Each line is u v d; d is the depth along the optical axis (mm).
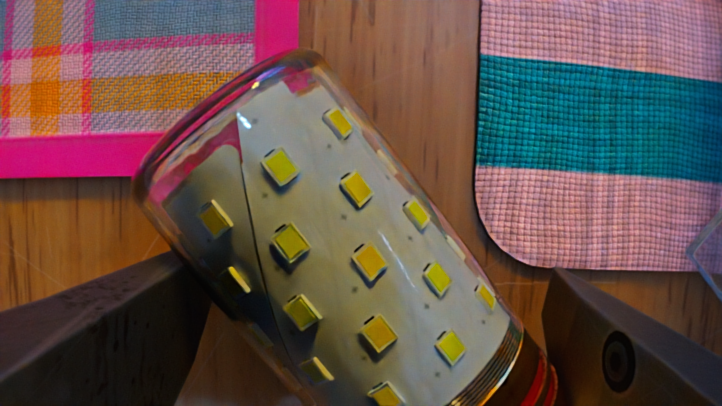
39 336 57
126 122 105
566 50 103
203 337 111
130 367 72
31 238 110
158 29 103
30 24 104
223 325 111
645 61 103
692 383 56
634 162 105
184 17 103
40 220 110
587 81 104
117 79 104
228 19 103
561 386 86
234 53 103
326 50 106
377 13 105
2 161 106
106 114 105
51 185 109
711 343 109
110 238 110
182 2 103
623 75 103
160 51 104
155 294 77
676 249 106
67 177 109
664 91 103
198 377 112
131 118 105
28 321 60
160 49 104
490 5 103
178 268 83
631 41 103
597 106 104
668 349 65
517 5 103
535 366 82
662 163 105
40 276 111
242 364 112
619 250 106
